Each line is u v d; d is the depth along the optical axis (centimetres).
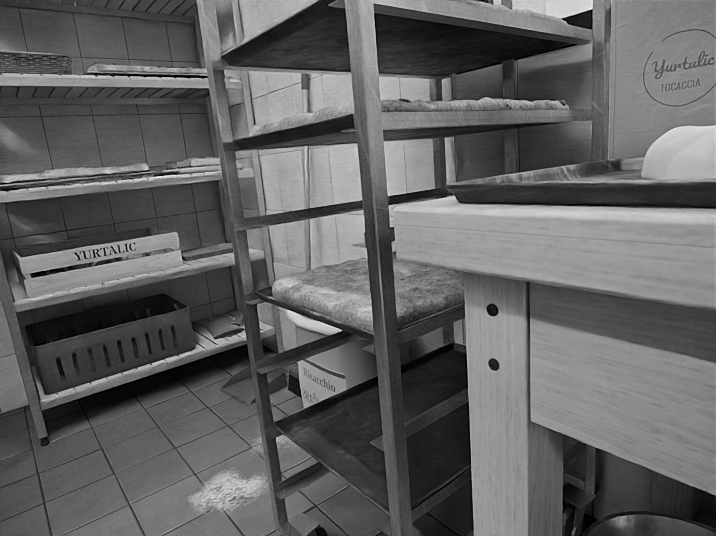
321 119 69.1
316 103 178.4
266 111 208.4
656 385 37.5
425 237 46.8
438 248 45.7
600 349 40.6
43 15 201.7
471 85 123.8
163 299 241.9
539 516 52.1
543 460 51.1
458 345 136.7
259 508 136.5
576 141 105.5
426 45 84.7
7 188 201.1
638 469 109.6
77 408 208.1
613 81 71.5
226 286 268.4
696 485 36.6
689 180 30.6
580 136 104.6
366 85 56.1
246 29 207.5
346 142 102.1
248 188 237.5
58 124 209.9
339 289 85.6
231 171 91.9
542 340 44.9
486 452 53.1
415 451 92.0
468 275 50.0
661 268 30.6
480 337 50.4
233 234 94.6
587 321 41.0
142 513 138.5
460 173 132.6
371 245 61.0
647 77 68.2
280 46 76.1
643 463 39.6
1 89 177.2
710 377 34.4
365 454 92.5
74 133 214.1
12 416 205.8
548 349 44.6
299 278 97.1
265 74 202.8
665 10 64.6
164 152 239.3
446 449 91.8
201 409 198.0
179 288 252.0
